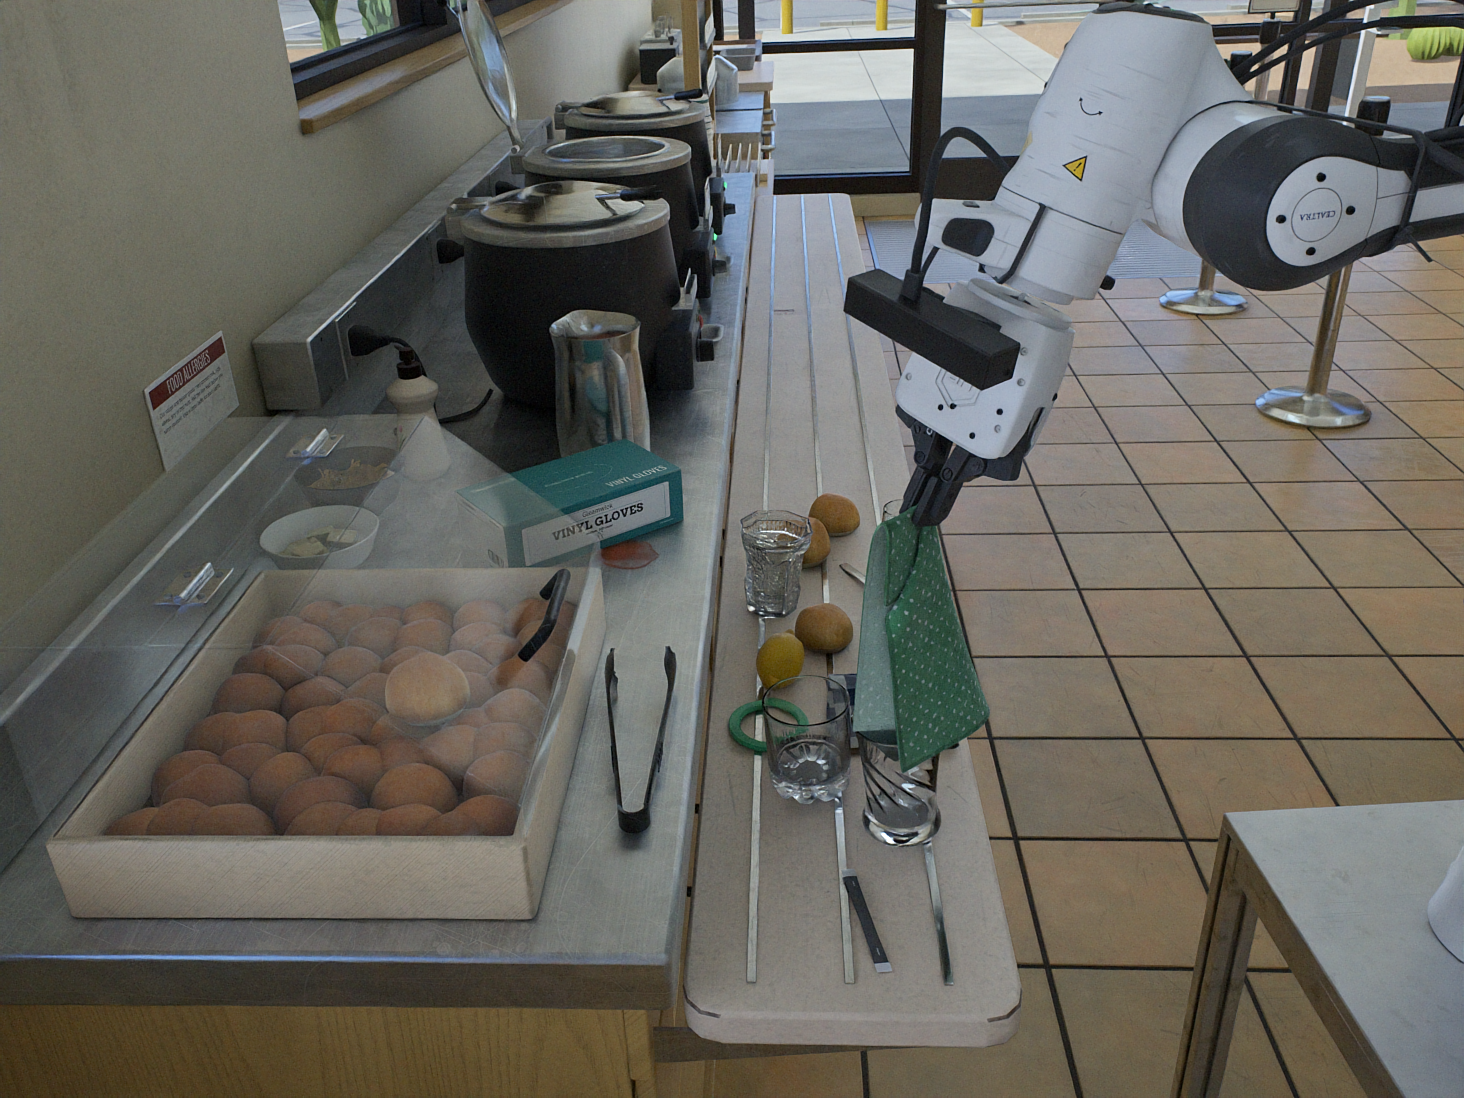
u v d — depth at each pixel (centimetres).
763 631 139.1
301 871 91.4
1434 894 121.9
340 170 187.6
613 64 485.4
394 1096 98.0
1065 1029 192.0
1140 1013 194.0
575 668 110.4
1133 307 514.1
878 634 92.7
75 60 118.4
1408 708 261.8
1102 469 373.6
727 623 141.4
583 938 90.9
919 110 657.8
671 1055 96.1
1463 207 74.0
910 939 97.8
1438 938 117.8
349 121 191.7
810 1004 92.5
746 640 138.0
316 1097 98.5
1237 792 239.7
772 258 282.5
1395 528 333.3
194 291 141.2
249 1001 92.9
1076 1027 192.0
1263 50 85.4
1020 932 209.7
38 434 111.8
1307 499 350.6
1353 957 116.1
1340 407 399.4
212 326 145.4
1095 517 345.6
